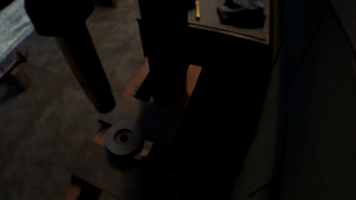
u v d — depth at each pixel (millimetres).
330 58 208
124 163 401
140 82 557
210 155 1339
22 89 1747
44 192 1168
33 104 1626
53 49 2106
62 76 1823
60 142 1403
